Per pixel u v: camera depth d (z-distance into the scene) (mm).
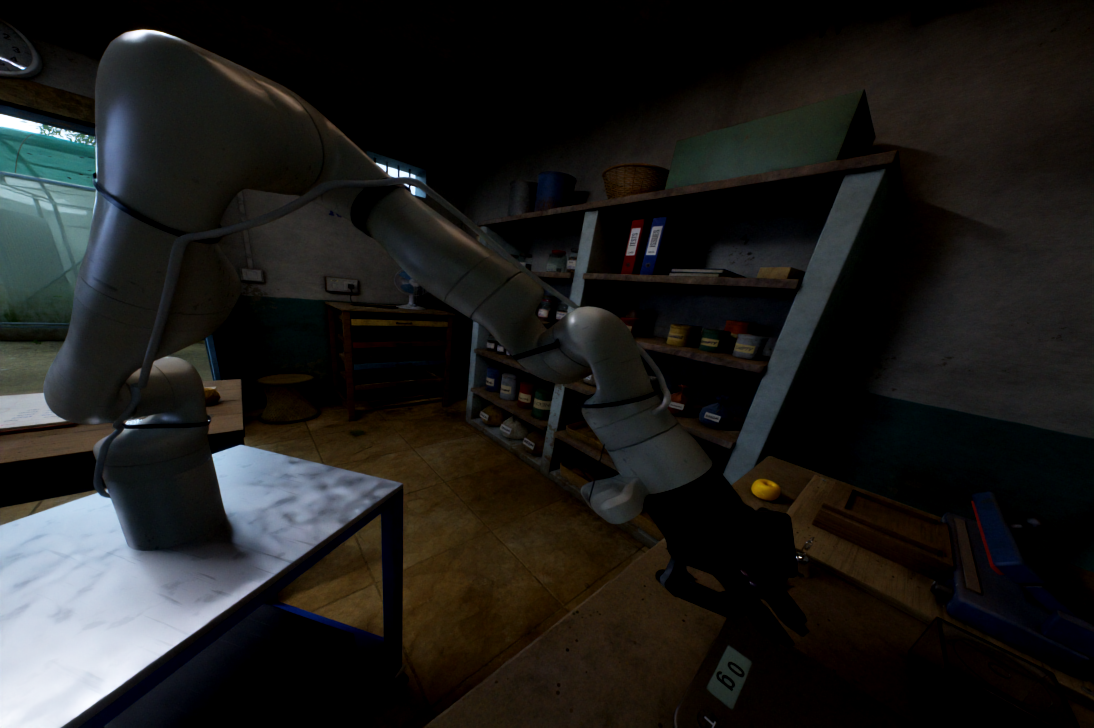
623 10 1161
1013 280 859
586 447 1622
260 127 203
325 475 638
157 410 398
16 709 276
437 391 2907
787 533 270
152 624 350
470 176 2679
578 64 1451
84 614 352
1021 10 806
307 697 633
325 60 1613
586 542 1421
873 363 1071
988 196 872
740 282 1022
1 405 829
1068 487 836
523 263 1928
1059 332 819
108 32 1522
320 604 1035
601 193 1767
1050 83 789
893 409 1050
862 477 1124
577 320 267
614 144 1674
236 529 486
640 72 1463
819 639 384
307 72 1727
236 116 193
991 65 845
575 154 1864
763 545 283
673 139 1455
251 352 2264
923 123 937
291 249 2206
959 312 930
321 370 2577
